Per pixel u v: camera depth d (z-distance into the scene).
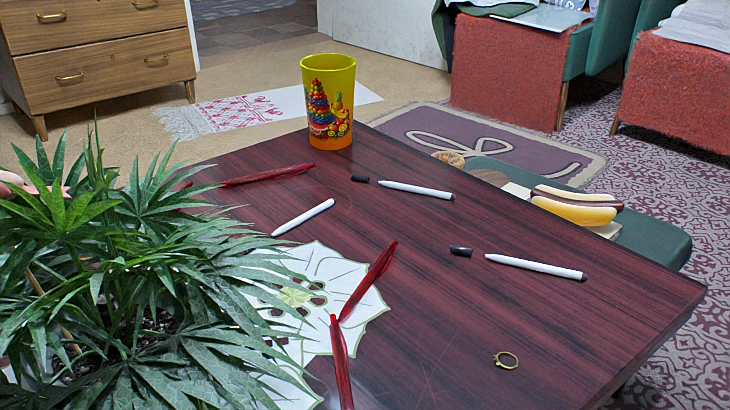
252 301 0.580
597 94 2.714
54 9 2.101
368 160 0.845
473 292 0.594
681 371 1.282
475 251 0.654
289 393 0.483
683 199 1.905
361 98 2.688
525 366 0.509
